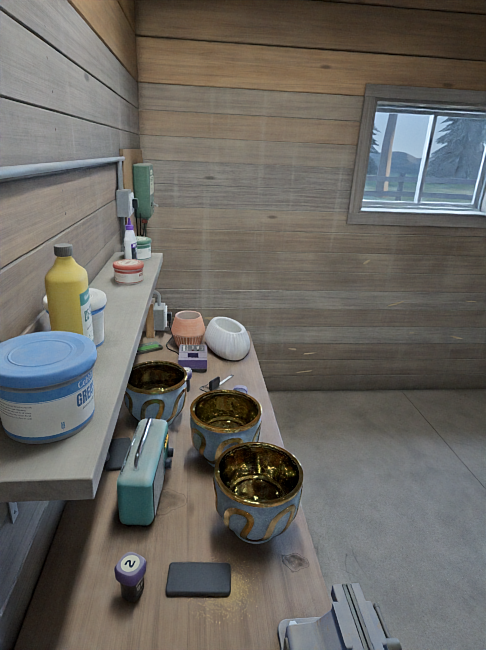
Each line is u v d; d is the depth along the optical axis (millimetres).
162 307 2048
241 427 1147
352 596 772
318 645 739
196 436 1195
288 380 3326
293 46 2476
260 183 2747
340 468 2558
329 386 3382
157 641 803
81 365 609
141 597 880
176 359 1884
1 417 625
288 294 3053
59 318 756
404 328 3246
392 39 2505
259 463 1106
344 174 2774
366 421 3027
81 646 789
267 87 2541
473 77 2625
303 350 3239
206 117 2571
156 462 1051
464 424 3044
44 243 955
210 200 2756
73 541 997
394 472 2546
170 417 1368
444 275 3112
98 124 1483
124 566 847
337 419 3034
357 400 3283
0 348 639
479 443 2845
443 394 3424
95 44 1420
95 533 1021
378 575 1912
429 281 3119
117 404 748
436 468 2595
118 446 1301
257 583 920
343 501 2314
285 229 2874
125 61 2029
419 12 2465
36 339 679
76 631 813
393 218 2902
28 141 854
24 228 834
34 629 813
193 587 891
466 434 2933
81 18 1243
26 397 585
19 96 809
